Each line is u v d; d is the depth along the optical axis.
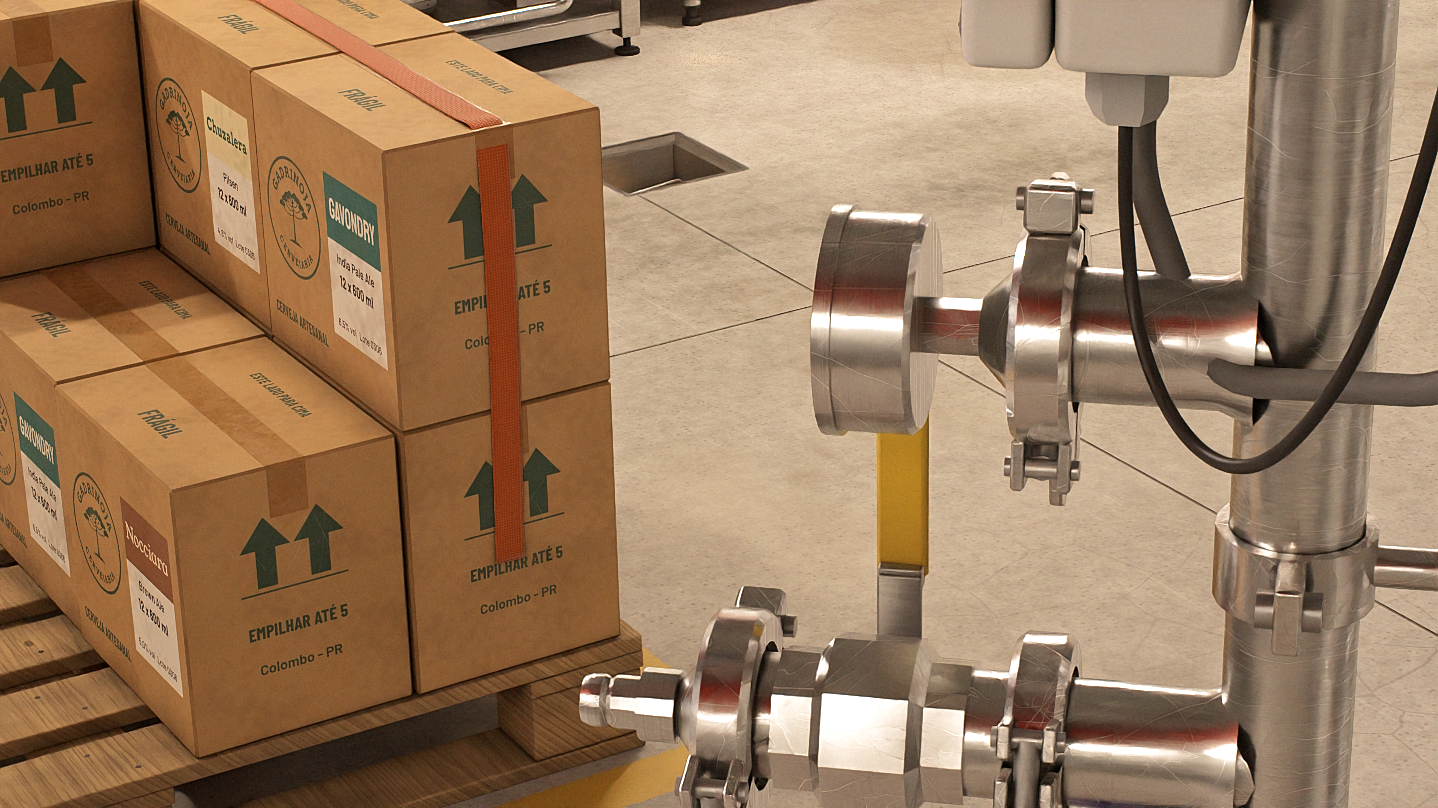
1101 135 5.485
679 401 4.472
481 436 3.339
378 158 3.176
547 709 3.496
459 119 3.242
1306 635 0.899
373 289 3.263
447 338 3.277
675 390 4.508
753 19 6.162
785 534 4.073
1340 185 0.846
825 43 6.009
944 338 0.899
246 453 3.251
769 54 5.953
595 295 3.355
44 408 3.486
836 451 4.305
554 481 3.407
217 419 3.331
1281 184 0.850
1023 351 0.870
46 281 3.710
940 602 3.890
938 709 0.937
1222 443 4.301
